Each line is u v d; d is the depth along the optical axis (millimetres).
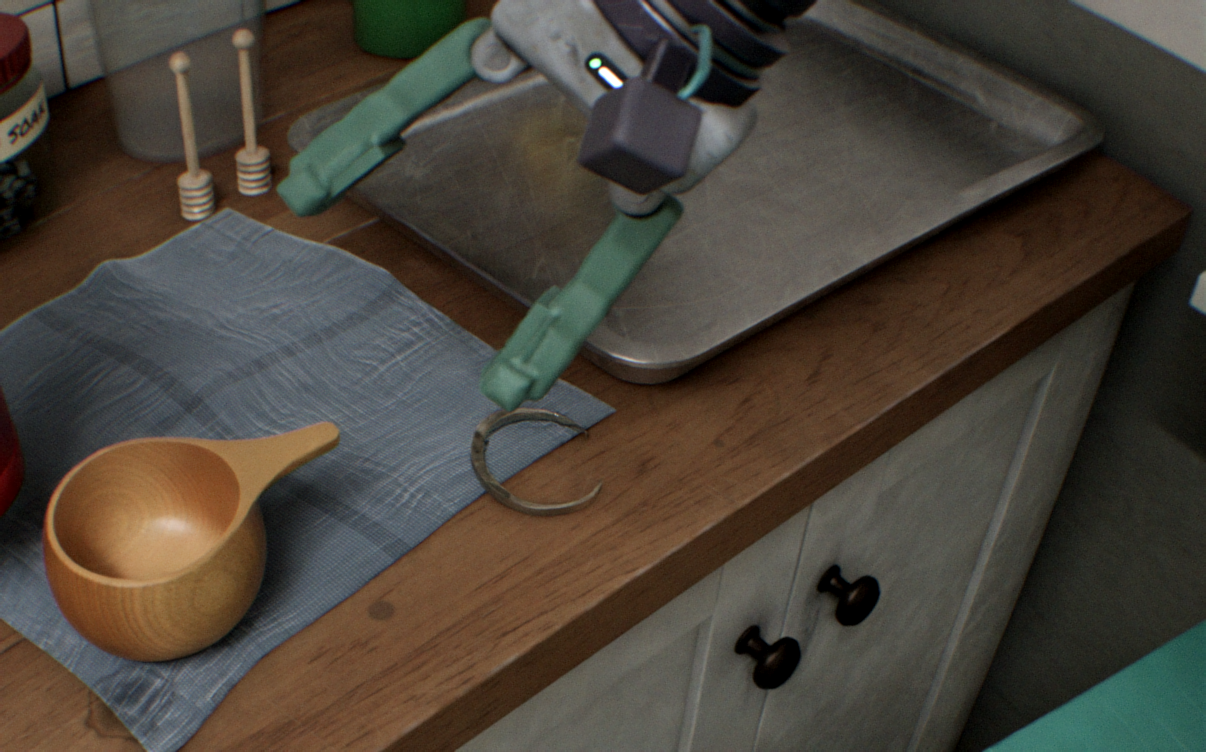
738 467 682
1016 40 919
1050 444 1023
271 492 654
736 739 919
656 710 819
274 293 750
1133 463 1059
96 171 831
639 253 462
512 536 645
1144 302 968
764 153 863
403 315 740
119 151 847
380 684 590
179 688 581
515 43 419
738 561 753
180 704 575
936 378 738
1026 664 1277
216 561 546
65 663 585
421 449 676
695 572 675
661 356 676
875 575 942
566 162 841
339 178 470
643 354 676
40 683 580
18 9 818
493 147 849
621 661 728
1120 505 1093
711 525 658
